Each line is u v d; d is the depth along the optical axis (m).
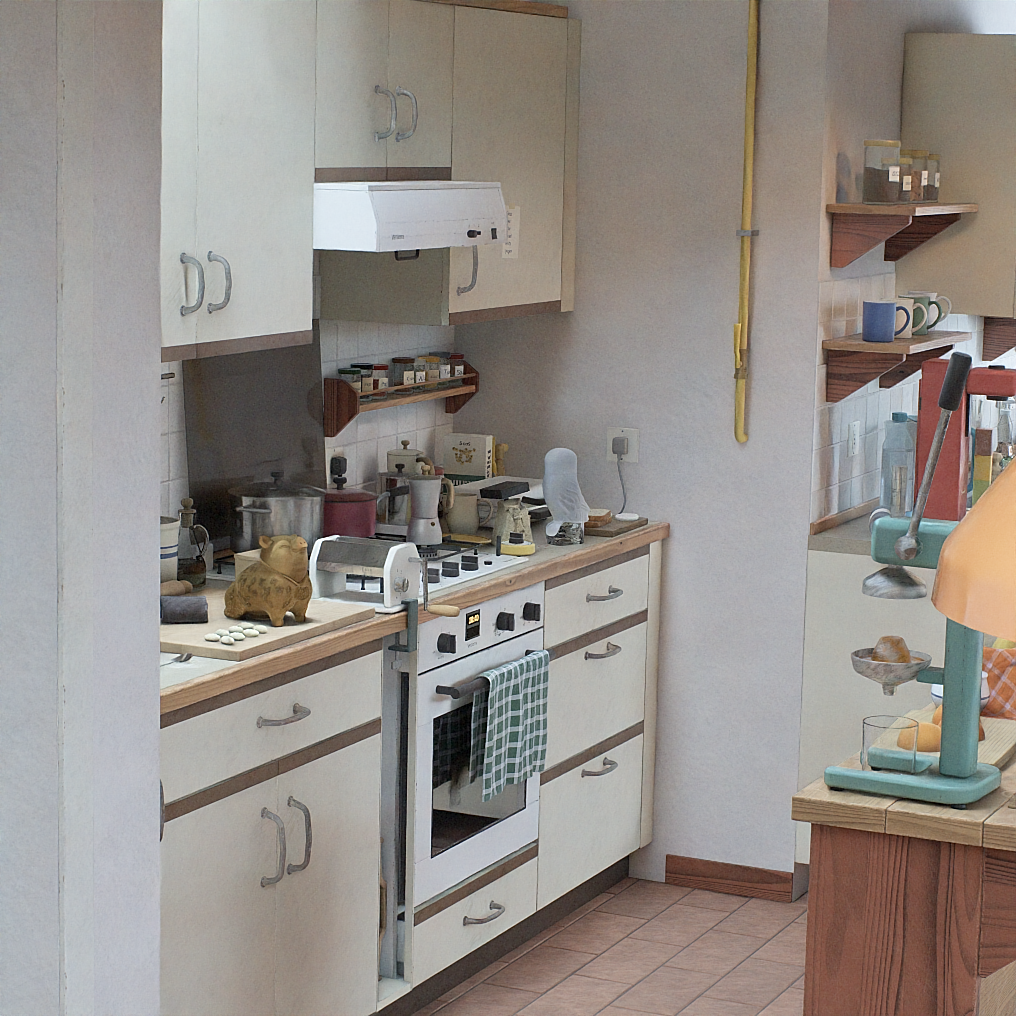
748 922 6.042
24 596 3.439
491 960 5.688
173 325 4.659
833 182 6.036
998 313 6.425
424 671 5.191
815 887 3.624
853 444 6.309
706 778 6.268
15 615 3.449
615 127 6.163
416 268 5.676
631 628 6.109
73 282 3.372
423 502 5.520
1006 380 5.900
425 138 5.487
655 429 6.214
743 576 6.162
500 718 5.328
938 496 5.986
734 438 6.129
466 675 5.313
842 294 6.147
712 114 6.053
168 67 4.573
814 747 6.137
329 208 5.070
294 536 4.737
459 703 5.294
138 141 3.500
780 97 5.976
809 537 6.078
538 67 5.968
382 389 5.921
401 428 6.198
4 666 3.468
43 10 3.313
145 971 3.691
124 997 3.646
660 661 6.283
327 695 4.781
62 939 3.482
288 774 4.672
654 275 6.166
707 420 6.153
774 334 6.054
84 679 3.472
